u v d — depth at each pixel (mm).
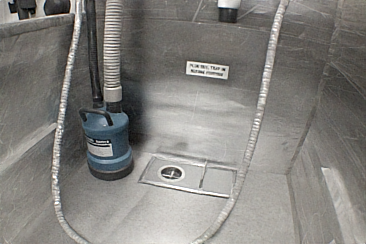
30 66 340
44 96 394
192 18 428
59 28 384
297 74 437
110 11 382
